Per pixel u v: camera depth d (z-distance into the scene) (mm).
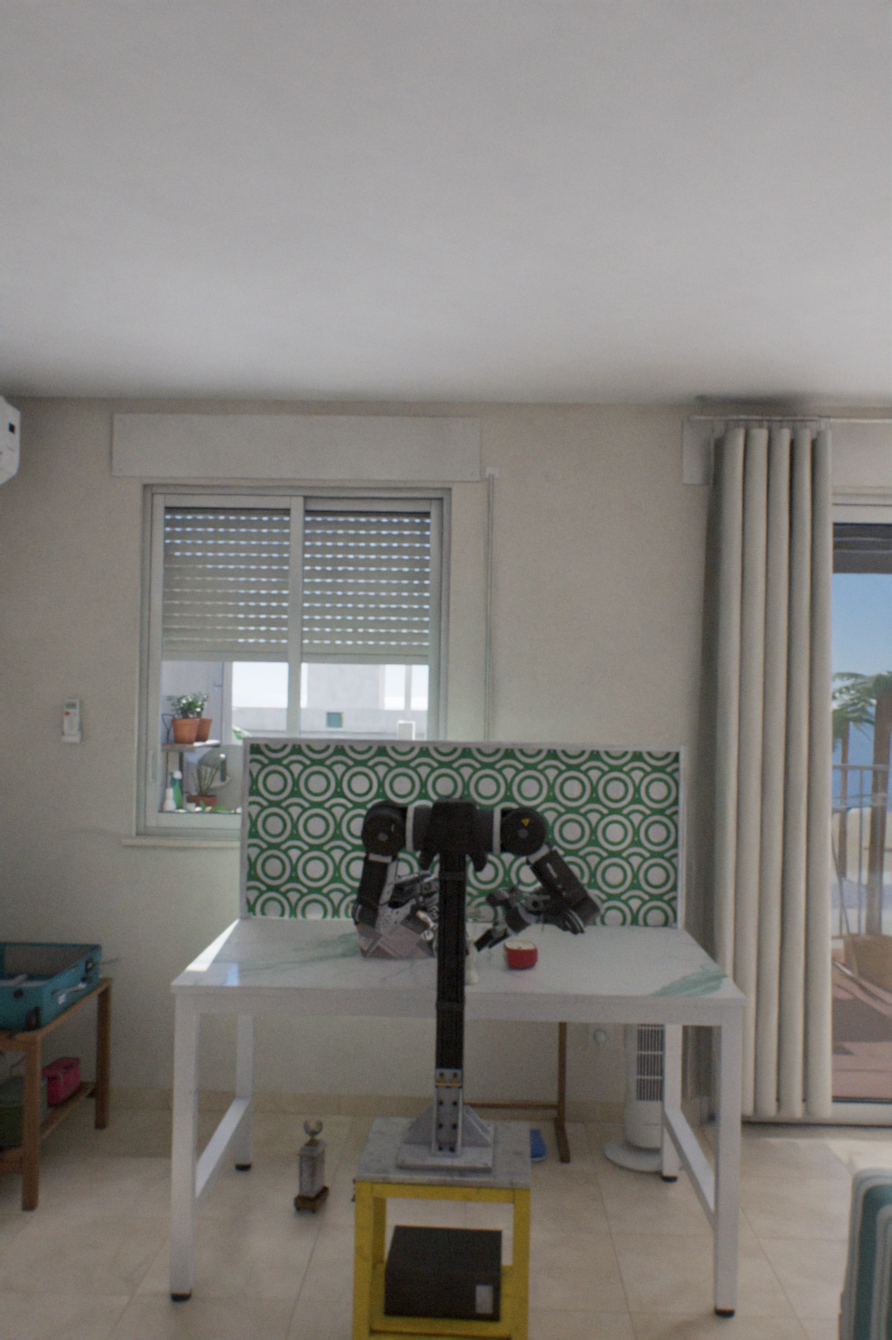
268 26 1744
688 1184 3419
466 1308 2382
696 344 3261
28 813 3976
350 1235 3056
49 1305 2680
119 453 3970
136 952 3960
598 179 2237
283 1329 2598
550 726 3928
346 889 3542
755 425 3908
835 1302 2761
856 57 1798
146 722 4000
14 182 2300
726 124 2014
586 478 3935
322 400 3964
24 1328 2582
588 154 2135
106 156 2180
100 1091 3759
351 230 2506
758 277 2737
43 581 3985
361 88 1918
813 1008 3746
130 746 3969
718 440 3888
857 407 3911
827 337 3176
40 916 3971
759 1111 3753
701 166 2174
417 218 2436
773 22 1709
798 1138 3796
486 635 3922
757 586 3730
